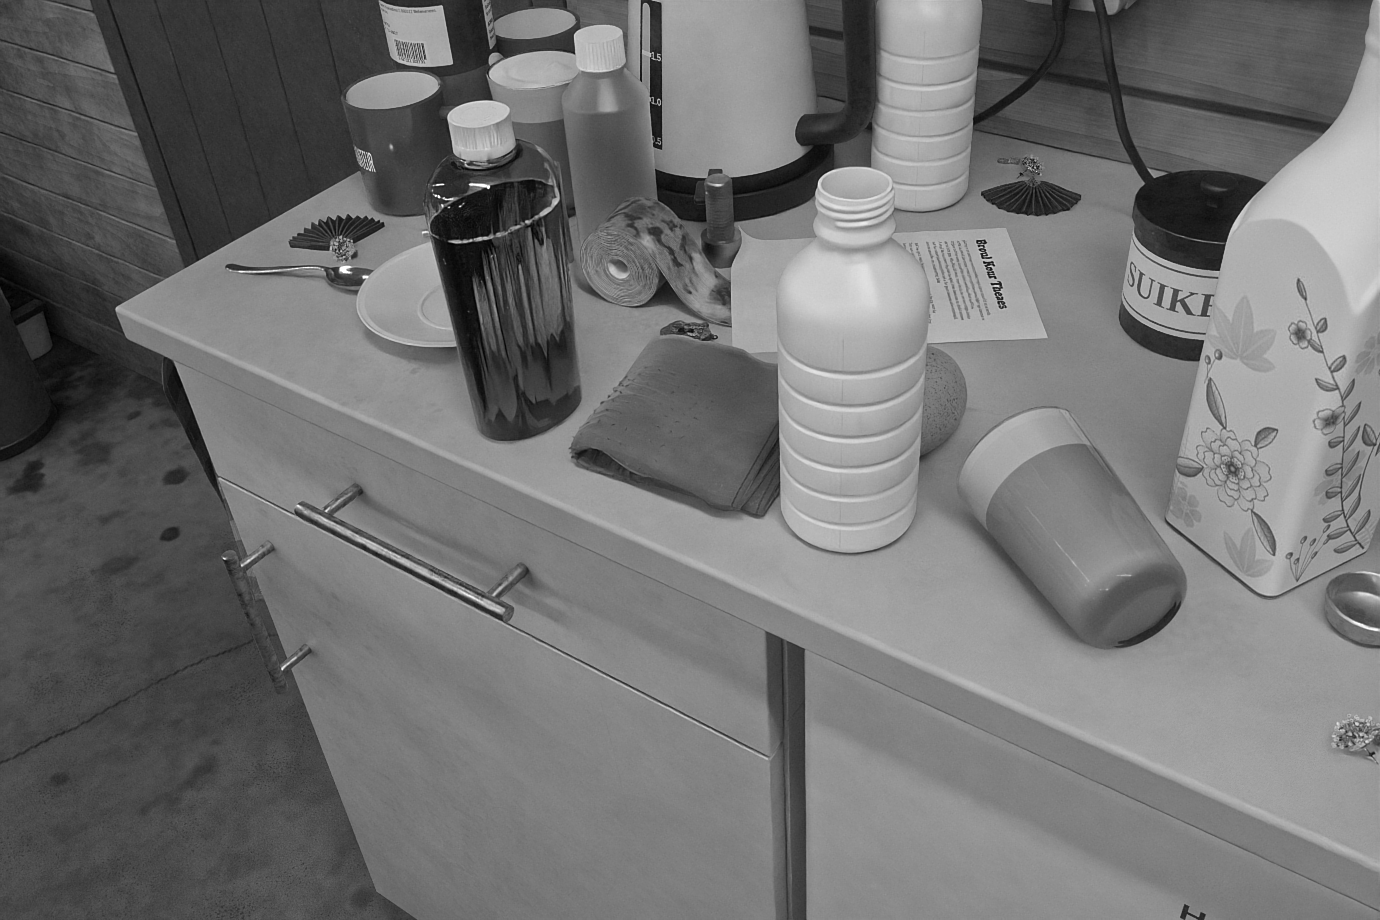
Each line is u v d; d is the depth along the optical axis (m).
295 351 0.894
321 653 1.161
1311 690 0.612
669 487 0.748
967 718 0.641
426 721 1.107
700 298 0.898
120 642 1.944
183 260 2.144
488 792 1.114
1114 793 0.645
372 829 1.352
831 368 0.623
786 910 0.949
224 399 0.987
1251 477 0.634
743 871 0.921
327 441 0.927
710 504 0.724
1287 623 0.645
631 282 0.896
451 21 1.011
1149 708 0.609
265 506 1.053
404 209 1.031
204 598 2.007
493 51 1.056
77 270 2.406
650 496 0.751
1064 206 0.981
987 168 1.041
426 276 0.942
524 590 0.880
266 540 1.091
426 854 1.297
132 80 1.925
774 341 0.866
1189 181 0.821
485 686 1.000
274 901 1.582
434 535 0.911
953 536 0.709
